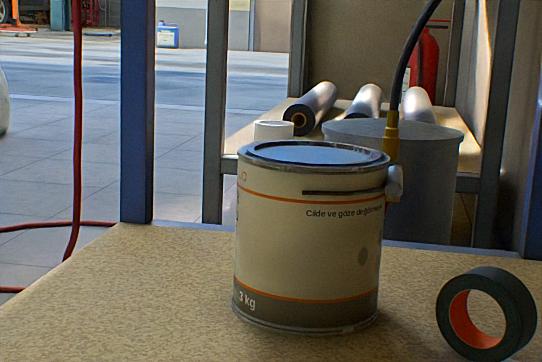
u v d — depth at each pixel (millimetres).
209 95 1658
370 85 2655
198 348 716
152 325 764
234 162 1679
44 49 8618
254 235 758
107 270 918
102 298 829
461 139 1247
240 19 10344
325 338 751
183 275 912
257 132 1904
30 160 2436
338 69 3722
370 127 1243
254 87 5266
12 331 737
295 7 2915
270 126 1880
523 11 1716
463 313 743
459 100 3173
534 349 750
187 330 755
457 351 724
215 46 1634
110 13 20228
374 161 762
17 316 772
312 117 1997
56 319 769
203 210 1715
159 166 2433
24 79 5050
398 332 774
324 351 722
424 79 3377
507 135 1795
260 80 5859
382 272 956
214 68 1644
